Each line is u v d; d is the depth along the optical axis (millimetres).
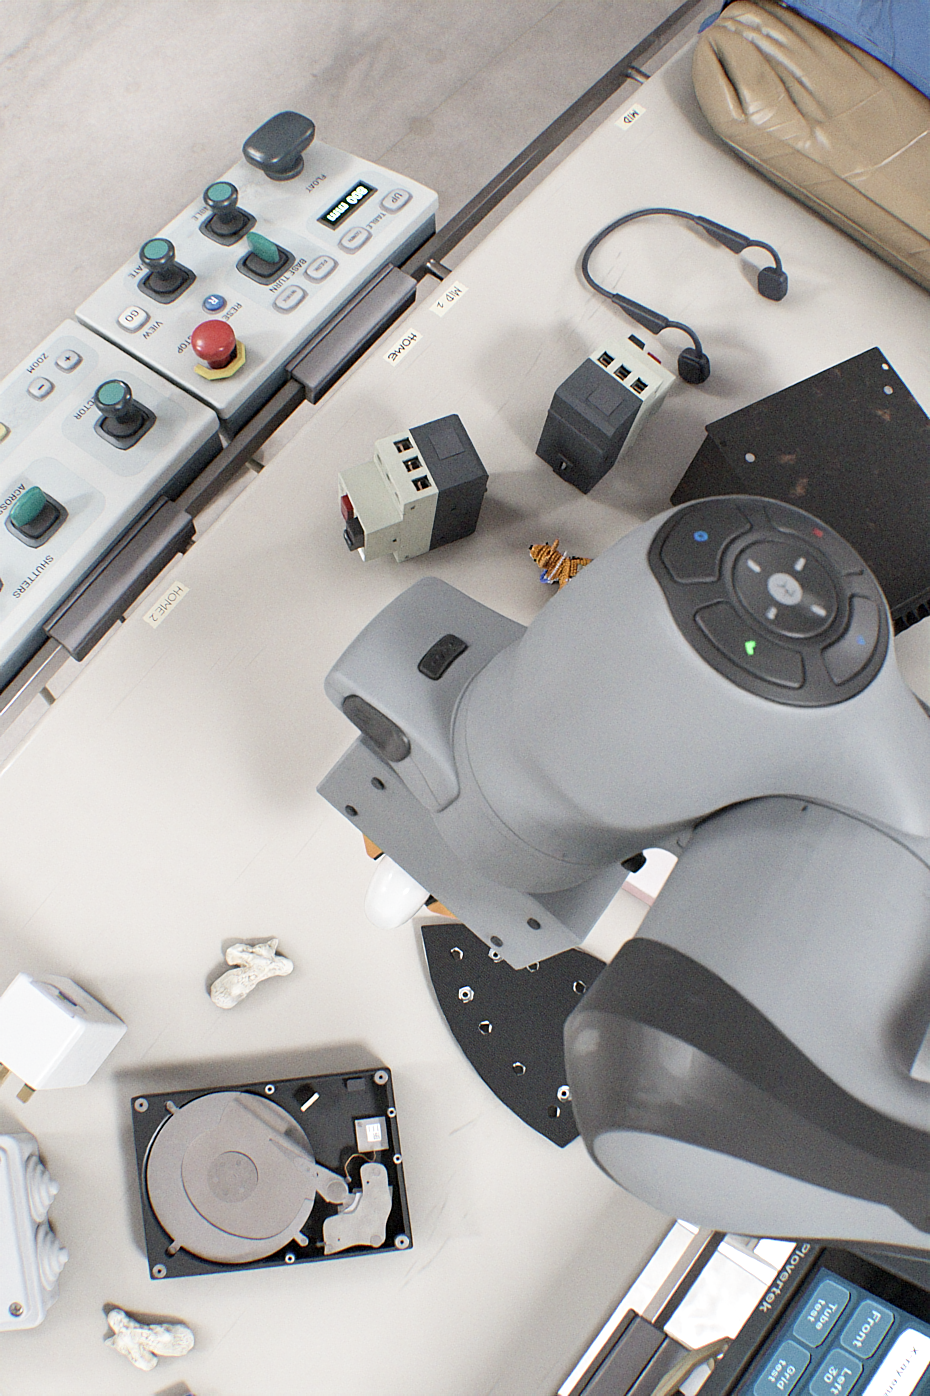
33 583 710
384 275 830
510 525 768
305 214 821
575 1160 657
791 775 333
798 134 817
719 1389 574
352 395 784
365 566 748
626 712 320
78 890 669
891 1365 500
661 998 308
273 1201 619
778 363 832
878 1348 516
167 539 751
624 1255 644
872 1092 286
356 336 811
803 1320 568
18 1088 632
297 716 715
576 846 391
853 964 310
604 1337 1347
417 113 1853
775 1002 301
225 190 784
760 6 871
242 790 698
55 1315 597
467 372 799
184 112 1805
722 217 867
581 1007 331
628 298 804
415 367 795
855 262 871
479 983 672
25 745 691
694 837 369
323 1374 606
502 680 393
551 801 376
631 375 710
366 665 427
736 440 679
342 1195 619
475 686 410
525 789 382
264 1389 599
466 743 403
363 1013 668
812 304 853
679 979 311
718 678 296
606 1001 321
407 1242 609
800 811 342
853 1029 298
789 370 832
